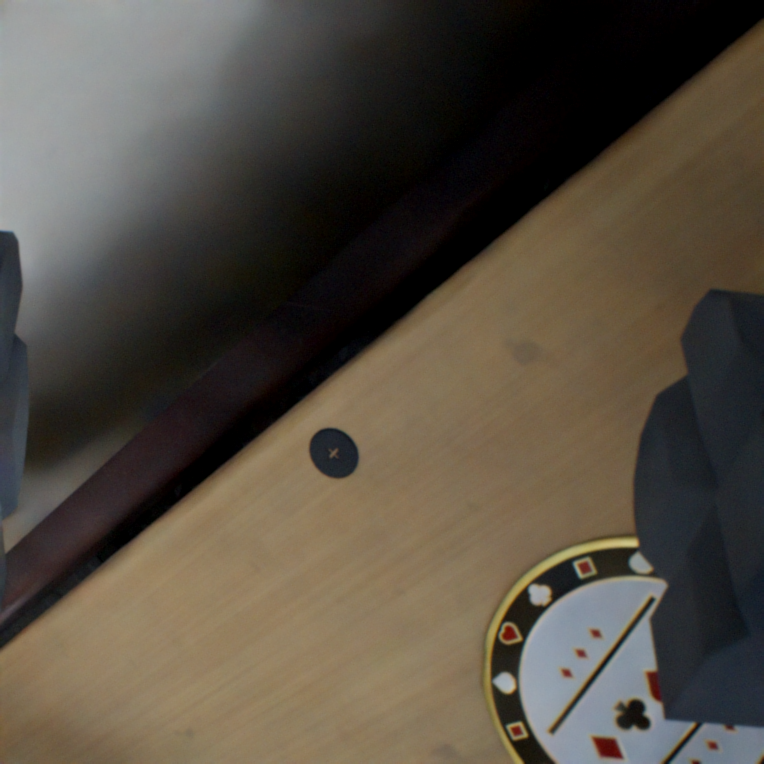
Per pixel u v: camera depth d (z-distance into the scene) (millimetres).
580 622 188
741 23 654
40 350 322
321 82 272
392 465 196
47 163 193
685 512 71
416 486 195
